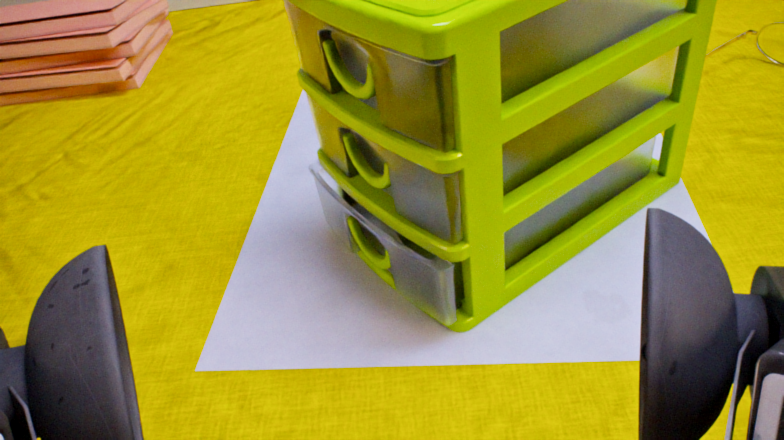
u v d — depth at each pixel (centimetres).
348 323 35.8
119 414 8.0
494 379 31.8
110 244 44.1
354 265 39.4
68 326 8.2
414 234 31.8
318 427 30.8
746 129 45.6
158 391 33.7
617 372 31.2
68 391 8.0
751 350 9.0
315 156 49.6
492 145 28.0
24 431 8.4
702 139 45.3
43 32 59.2
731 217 38.8
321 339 35.1
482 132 27.2
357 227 37.1
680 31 33.1
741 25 58.2
